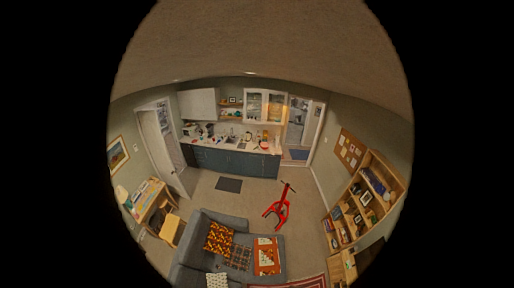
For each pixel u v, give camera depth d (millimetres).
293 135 5386
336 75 488
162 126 3929
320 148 2704
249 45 311
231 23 163
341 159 1747
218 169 2737
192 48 266
